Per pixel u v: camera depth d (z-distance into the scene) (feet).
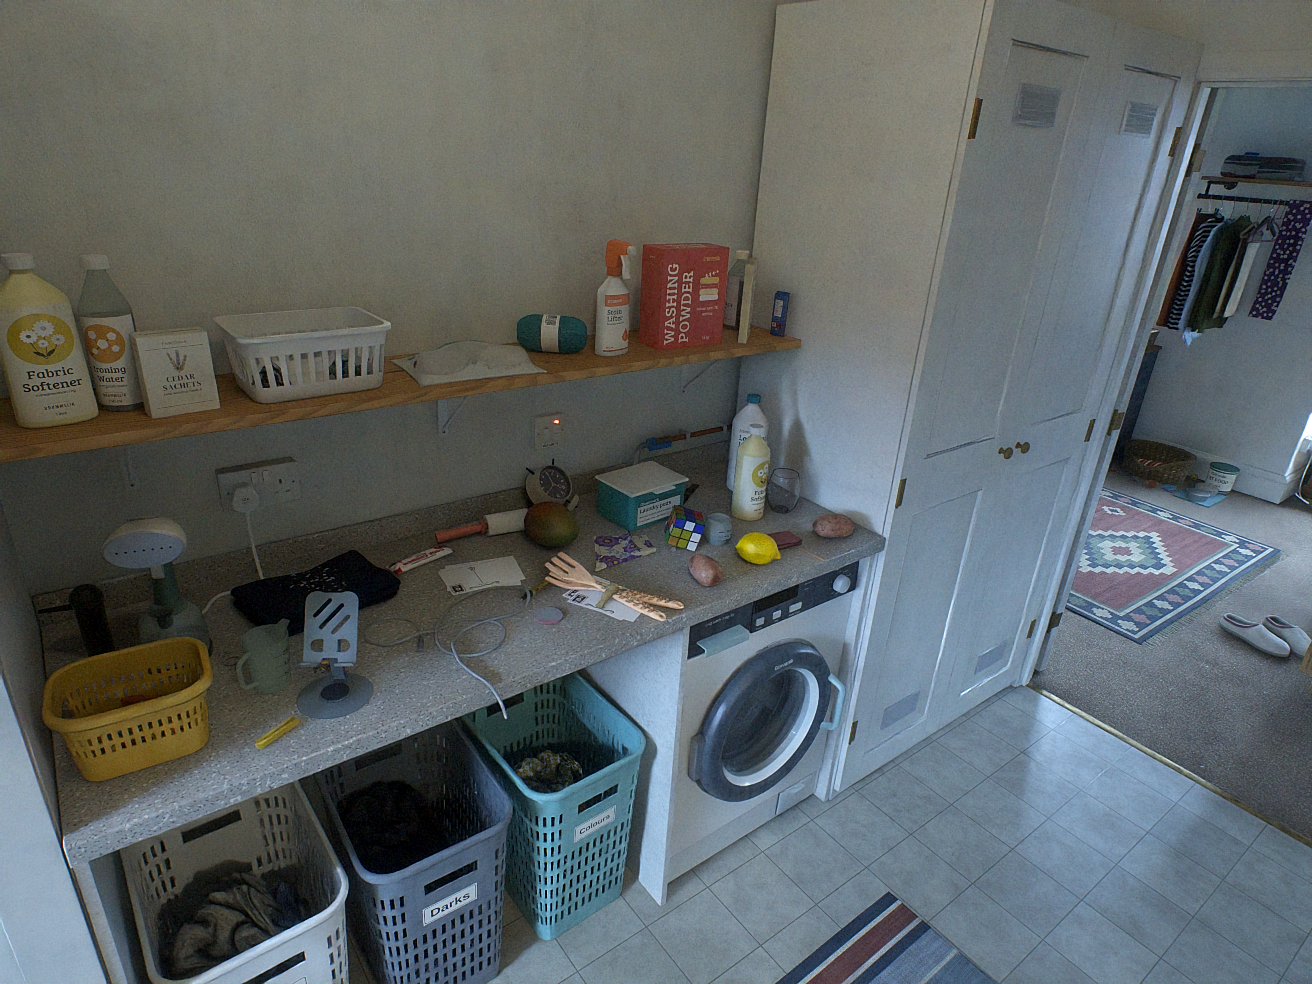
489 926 5.663
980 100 5.278
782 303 6.667
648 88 6.024
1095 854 7.395
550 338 5.721
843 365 6.571
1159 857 7.407
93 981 3.742
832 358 6.649
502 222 5.698
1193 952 6.525
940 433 6.533
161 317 4.637
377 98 4.918
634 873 6.882
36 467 4.527
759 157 6.912
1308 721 9.401
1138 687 9.820
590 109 5.799
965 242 5.752
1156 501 15.374
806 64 6.250
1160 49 6.435
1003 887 6.999
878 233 6.042
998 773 8.296
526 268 5.941
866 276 6.209
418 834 5.801
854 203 6.159
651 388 7.102
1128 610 11.484
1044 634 9.600
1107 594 11.881
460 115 5.256
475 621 5.100
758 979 6.095
